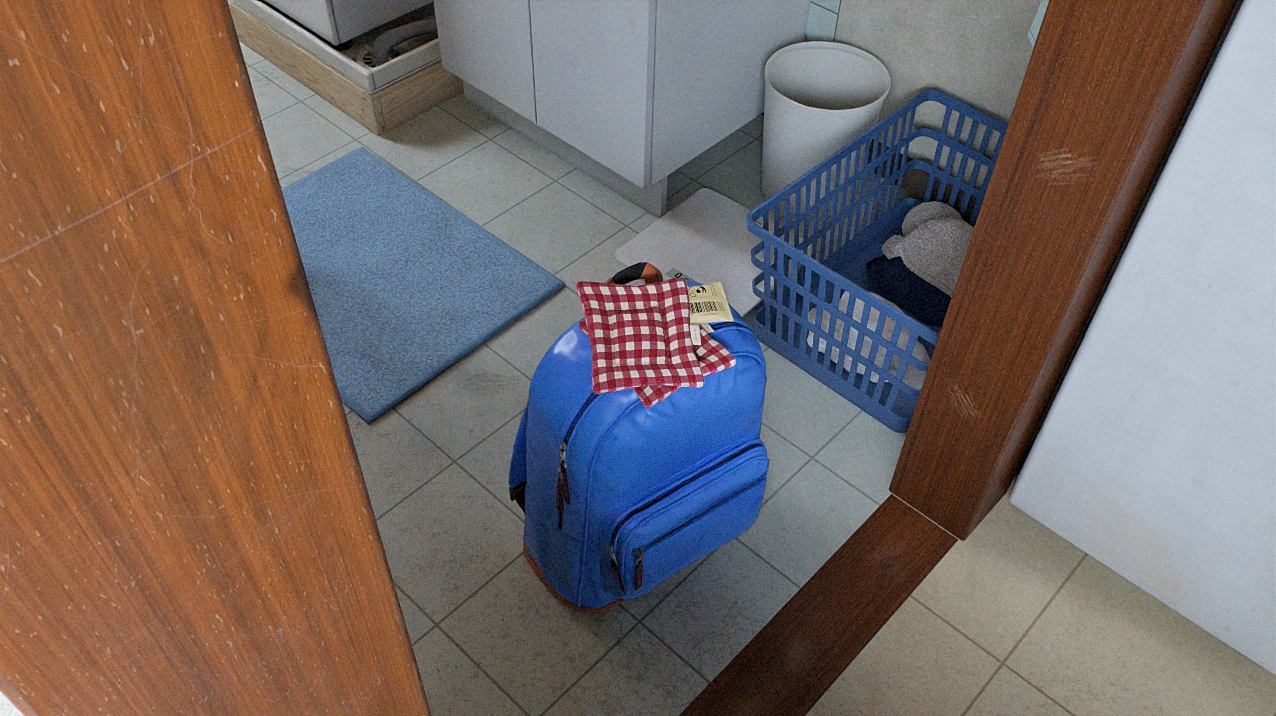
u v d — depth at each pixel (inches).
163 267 10.81
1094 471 56.21
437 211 81.69
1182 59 39.24
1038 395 54.70
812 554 61.69
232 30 10.02
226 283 11.53
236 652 15.17
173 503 12.68
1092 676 56.78
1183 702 55.86
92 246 10.09
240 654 15.26
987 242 49.35
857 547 62.05
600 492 50.48
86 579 12.28
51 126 9.20
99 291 10.41
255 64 95.77
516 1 76.65
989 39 72.59
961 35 73.94
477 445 66.75
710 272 76.53
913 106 75.00
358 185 83.70
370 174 84.67
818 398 69.80
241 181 10.97
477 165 86.18
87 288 10.29
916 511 63.83
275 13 90.81
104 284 10.41
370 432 67.33
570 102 78.58
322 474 14.49
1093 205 44.42
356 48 90.14
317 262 77.57
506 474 65.26
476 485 64.66
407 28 88.71
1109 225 45.31
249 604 14.81
